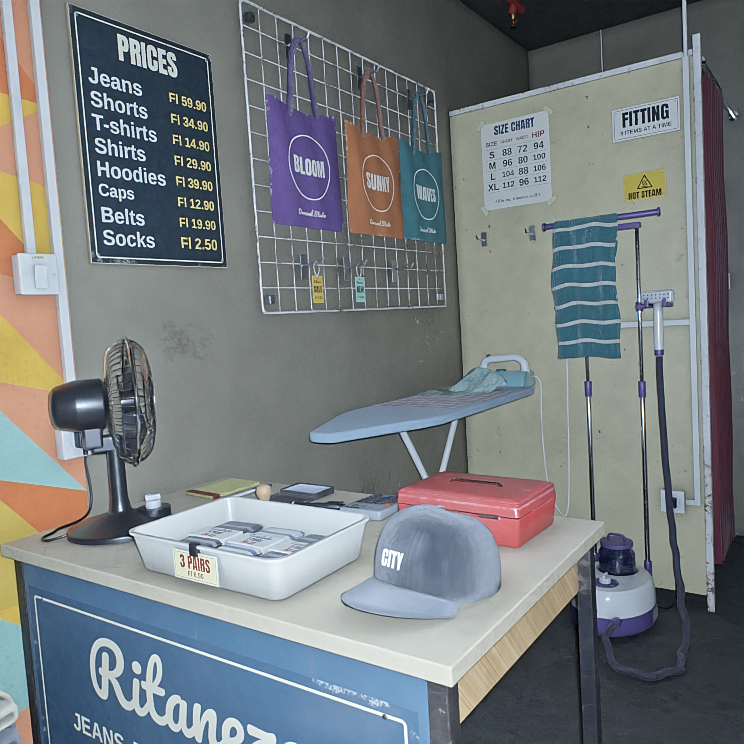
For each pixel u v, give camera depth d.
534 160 2.787
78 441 1.486
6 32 1.401
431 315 2.849
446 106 2.972
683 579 2.614
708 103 2.497
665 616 2.553
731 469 2.896
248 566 0.992
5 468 1.404
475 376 2.648
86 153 1.551
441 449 2.909
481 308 2.989
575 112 2.676
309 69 2.106
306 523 1.221
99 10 1.591
